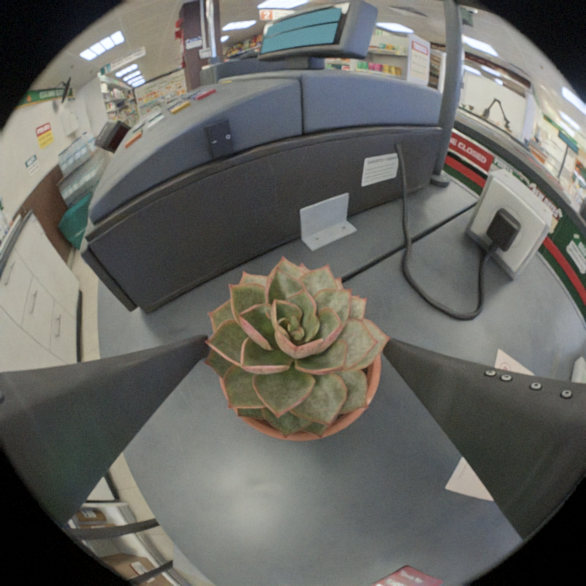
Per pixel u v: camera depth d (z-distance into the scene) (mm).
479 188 1098
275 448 140
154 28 837
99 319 201
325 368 73
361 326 84
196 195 154
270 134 152
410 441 135
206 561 67
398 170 253
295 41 156
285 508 111
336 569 68
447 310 191
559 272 726
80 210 1382
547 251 783
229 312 100
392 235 256
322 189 218
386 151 220
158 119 170
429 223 270
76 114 1310
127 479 626
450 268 227
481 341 175
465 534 62
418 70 992
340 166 207
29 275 598
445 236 257
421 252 240
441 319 192
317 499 115
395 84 155
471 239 255
